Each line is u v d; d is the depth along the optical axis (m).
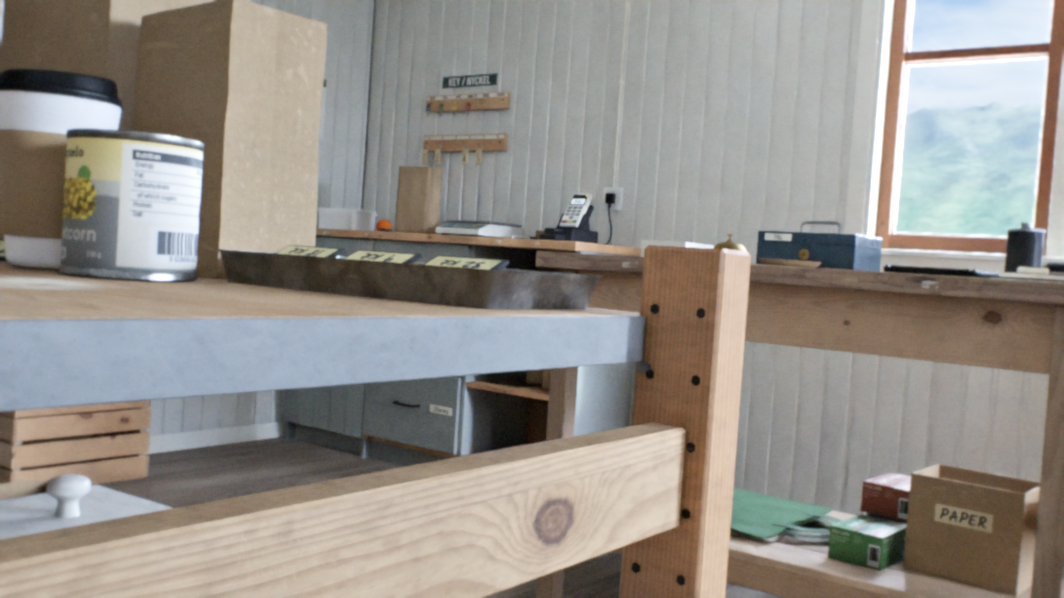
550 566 0.389
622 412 3.642
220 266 0.582
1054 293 1.715
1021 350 1.791
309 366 0.315
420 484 0.325
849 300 1.976
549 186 3.927
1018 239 2.219
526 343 0.407
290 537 0.282
